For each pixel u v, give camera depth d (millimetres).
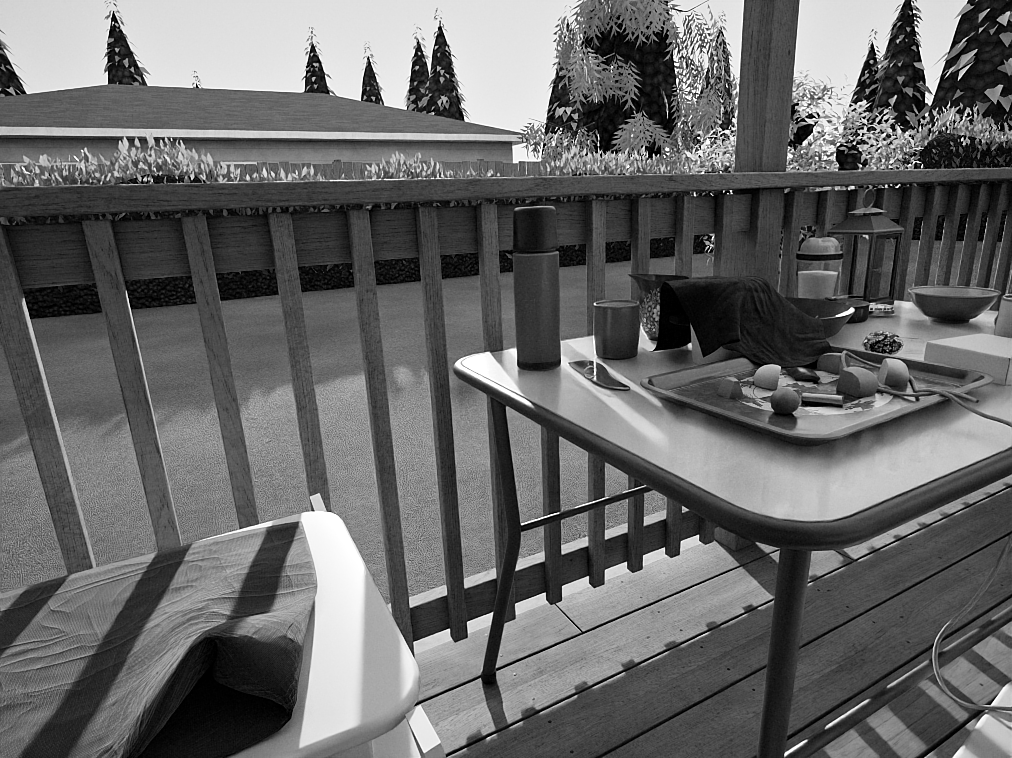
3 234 803
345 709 482
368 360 1077
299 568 658
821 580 1567
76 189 809
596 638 1395
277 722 466
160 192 854
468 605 1339
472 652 1368
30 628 585
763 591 1534
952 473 577
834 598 1496
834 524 494
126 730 448
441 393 1160
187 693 465
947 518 1835
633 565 1525
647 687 1247
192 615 566
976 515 1844
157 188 851
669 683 1255
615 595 1545
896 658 1295
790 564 557
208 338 946
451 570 1265
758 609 1468
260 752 447
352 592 631
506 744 1130
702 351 946
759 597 1512
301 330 1010
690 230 1362
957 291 1268
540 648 1371
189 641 523
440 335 1131
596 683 1267
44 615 604
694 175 1302
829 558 1661
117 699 488
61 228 849
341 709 482
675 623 1433
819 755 1079
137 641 555
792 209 1507
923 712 1158
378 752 543
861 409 742
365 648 549
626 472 646
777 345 986
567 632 1419
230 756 444
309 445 1061
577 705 1210
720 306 918
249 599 601
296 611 533
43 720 474
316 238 1013
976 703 1173
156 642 542
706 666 1296
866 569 1605
